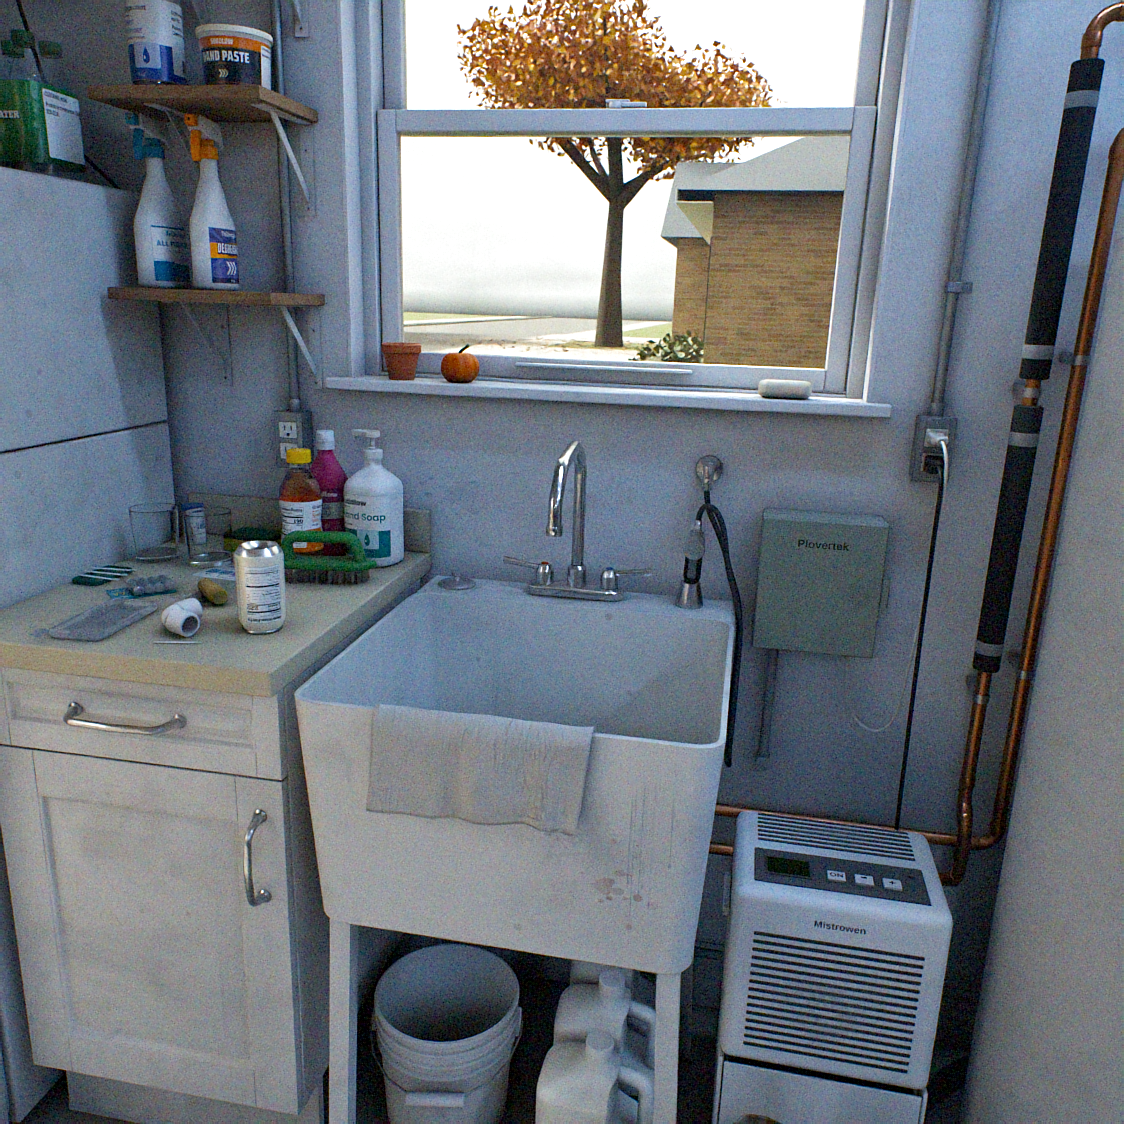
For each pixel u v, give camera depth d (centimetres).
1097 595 116.5
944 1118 166.9
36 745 136.6
